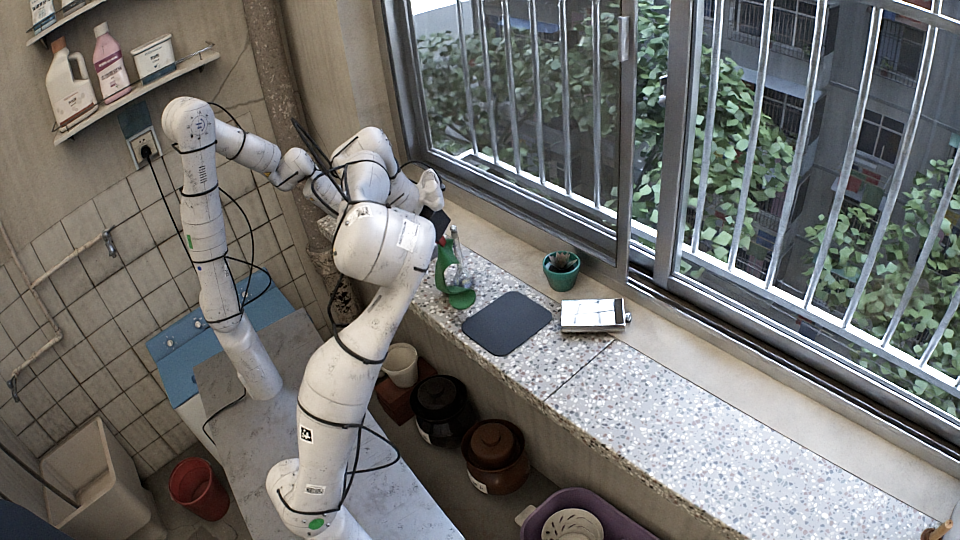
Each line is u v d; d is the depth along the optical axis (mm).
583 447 1513
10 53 783
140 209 1423
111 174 1286
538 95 1081
